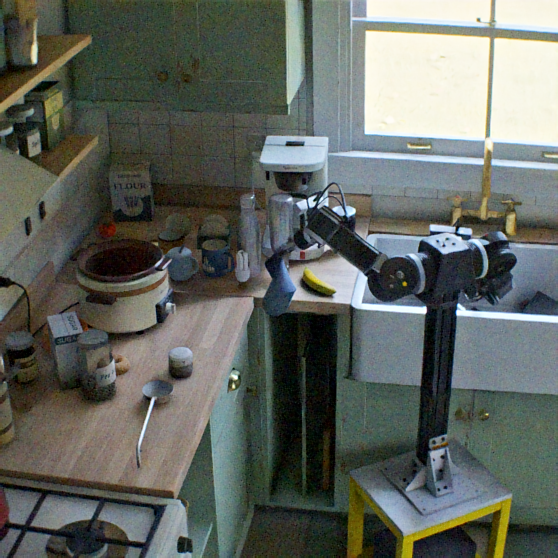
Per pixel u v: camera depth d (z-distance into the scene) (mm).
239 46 3107
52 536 2219
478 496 2954
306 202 2823
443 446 2924
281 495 3532
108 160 3681
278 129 3549
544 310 3321
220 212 3673
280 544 3480
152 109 3240
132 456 2440
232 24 3079
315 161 3195
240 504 3271
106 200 3713
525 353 3051
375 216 3641
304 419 3382
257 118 3543
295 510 3618
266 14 3039
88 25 3144
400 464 3087
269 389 3351
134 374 2758
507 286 2895
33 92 2703
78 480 2363
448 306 2732
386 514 2907
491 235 2736
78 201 3414
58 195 2008
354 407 3269
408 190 3569
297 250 2899
